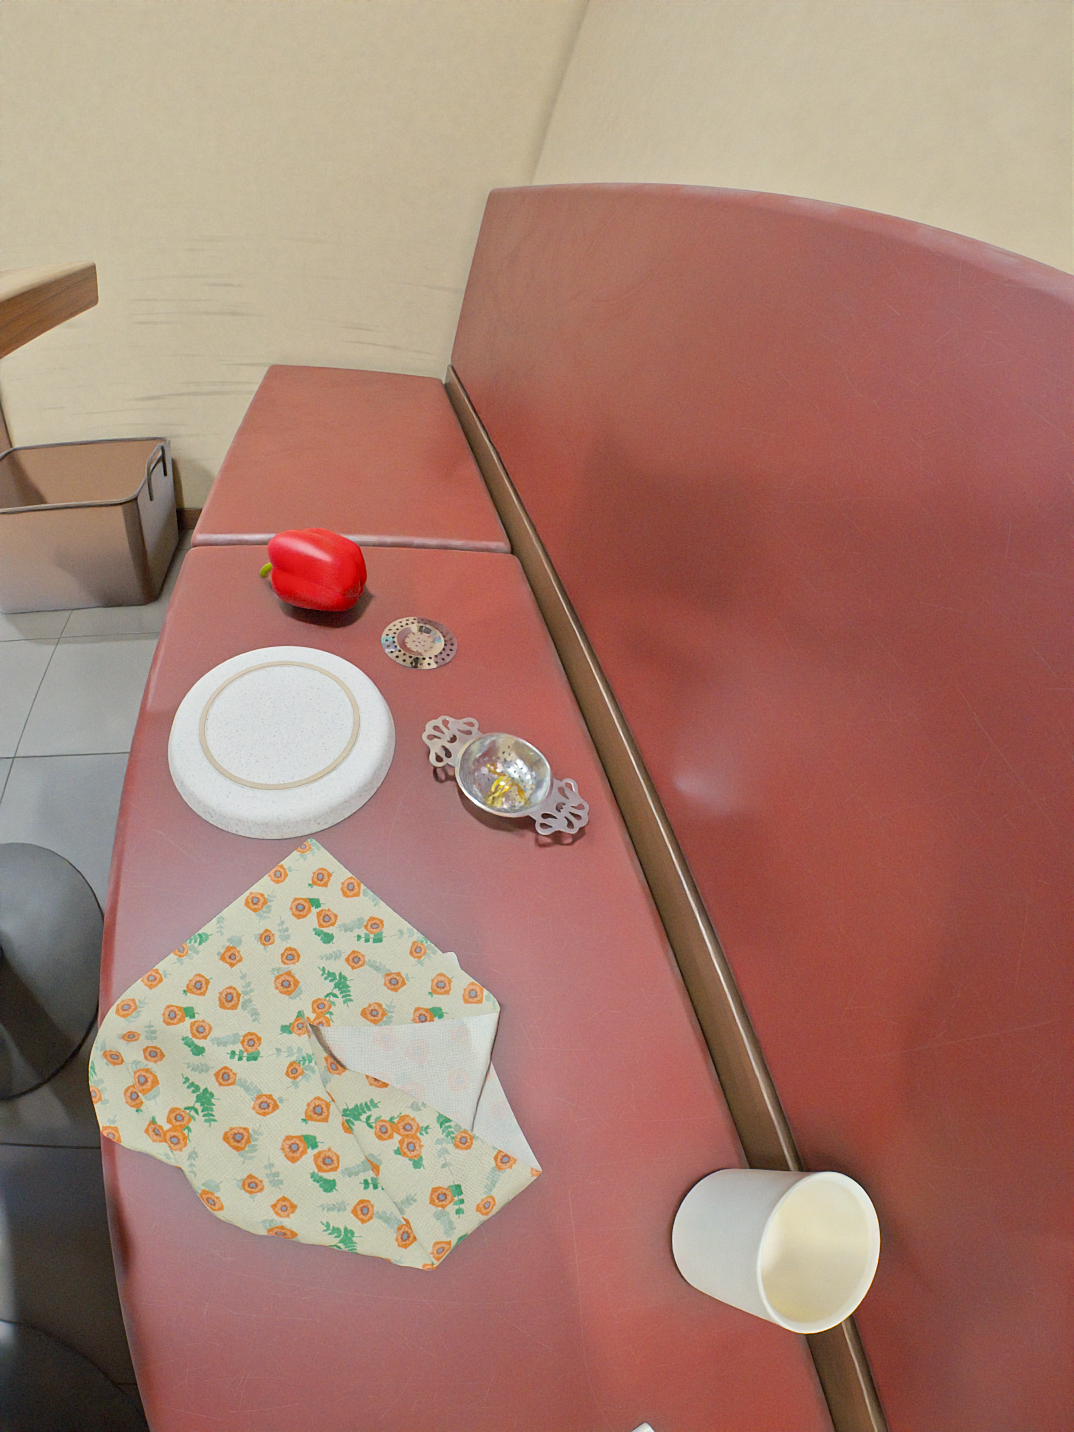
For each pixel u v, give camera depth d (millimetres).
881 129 183
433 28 449
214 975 255
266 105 490
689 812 344
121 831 288
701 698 329
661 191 297
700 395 300
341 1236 179
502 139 644
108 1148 177
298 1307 158
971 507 157
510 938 324
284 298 793
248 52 403
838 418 209
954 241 131
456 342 926
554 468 519
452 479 693
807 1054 238
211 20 334
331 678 392
